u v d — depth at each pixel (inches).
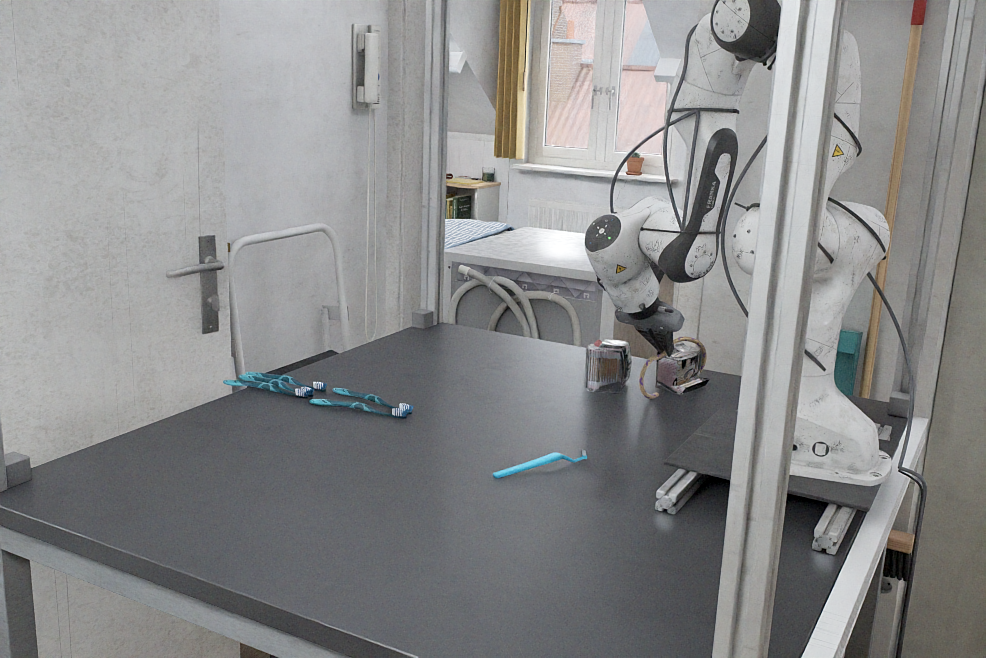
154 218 76.03
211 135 78.59
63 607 76.32
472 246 130.11
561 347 87.32
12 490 55.32
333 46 101.61
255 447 62.59
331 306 106.10
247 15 90.60
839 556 51.34
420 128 113.98
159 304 77.81
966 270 91.43
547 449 64.06
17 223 67.91
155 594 49.28
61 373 72.50
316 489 56.86
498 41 237.91
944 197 69.77
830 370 58.40
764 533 32.75
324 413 68.99
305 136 100.06
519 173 251.36
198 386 82.19
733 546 33.38
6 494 54.80
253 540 50.64
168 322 78.76
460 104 244.68
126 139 72.99
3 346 68.78
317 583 46.75
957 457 95.19
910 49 82.44
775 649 42.85
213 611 47.45
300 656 45.21
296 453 61.89
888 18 84.95
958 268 91.72
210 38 76.87
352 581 47.05
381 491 56.92
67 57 68.44
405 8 108.08
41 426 72.08
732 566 33.55
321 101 101.34
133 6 71.48
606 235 65.30
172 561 48.28
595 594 46.71
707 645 42.94
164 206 76.51
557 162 248.14
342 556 49.36
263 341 99.48
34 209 68.64
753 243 55.08
